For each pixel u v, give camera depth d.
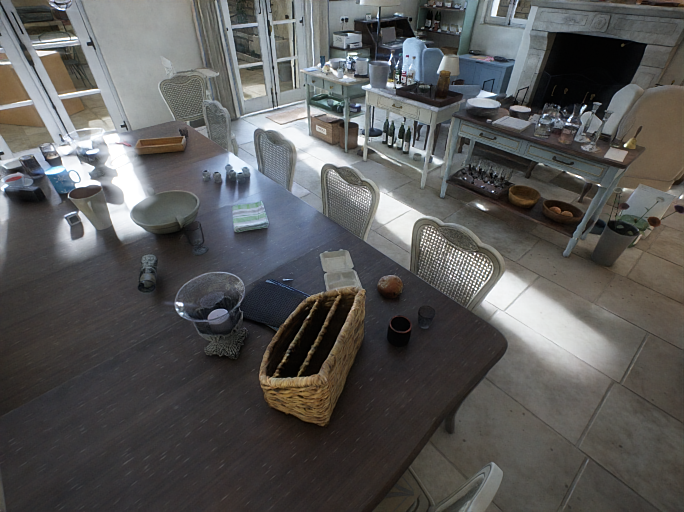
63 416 1.006
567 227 2.679
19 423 0.990
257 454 0.933
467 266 1.449
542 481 1.546
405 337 1.150
